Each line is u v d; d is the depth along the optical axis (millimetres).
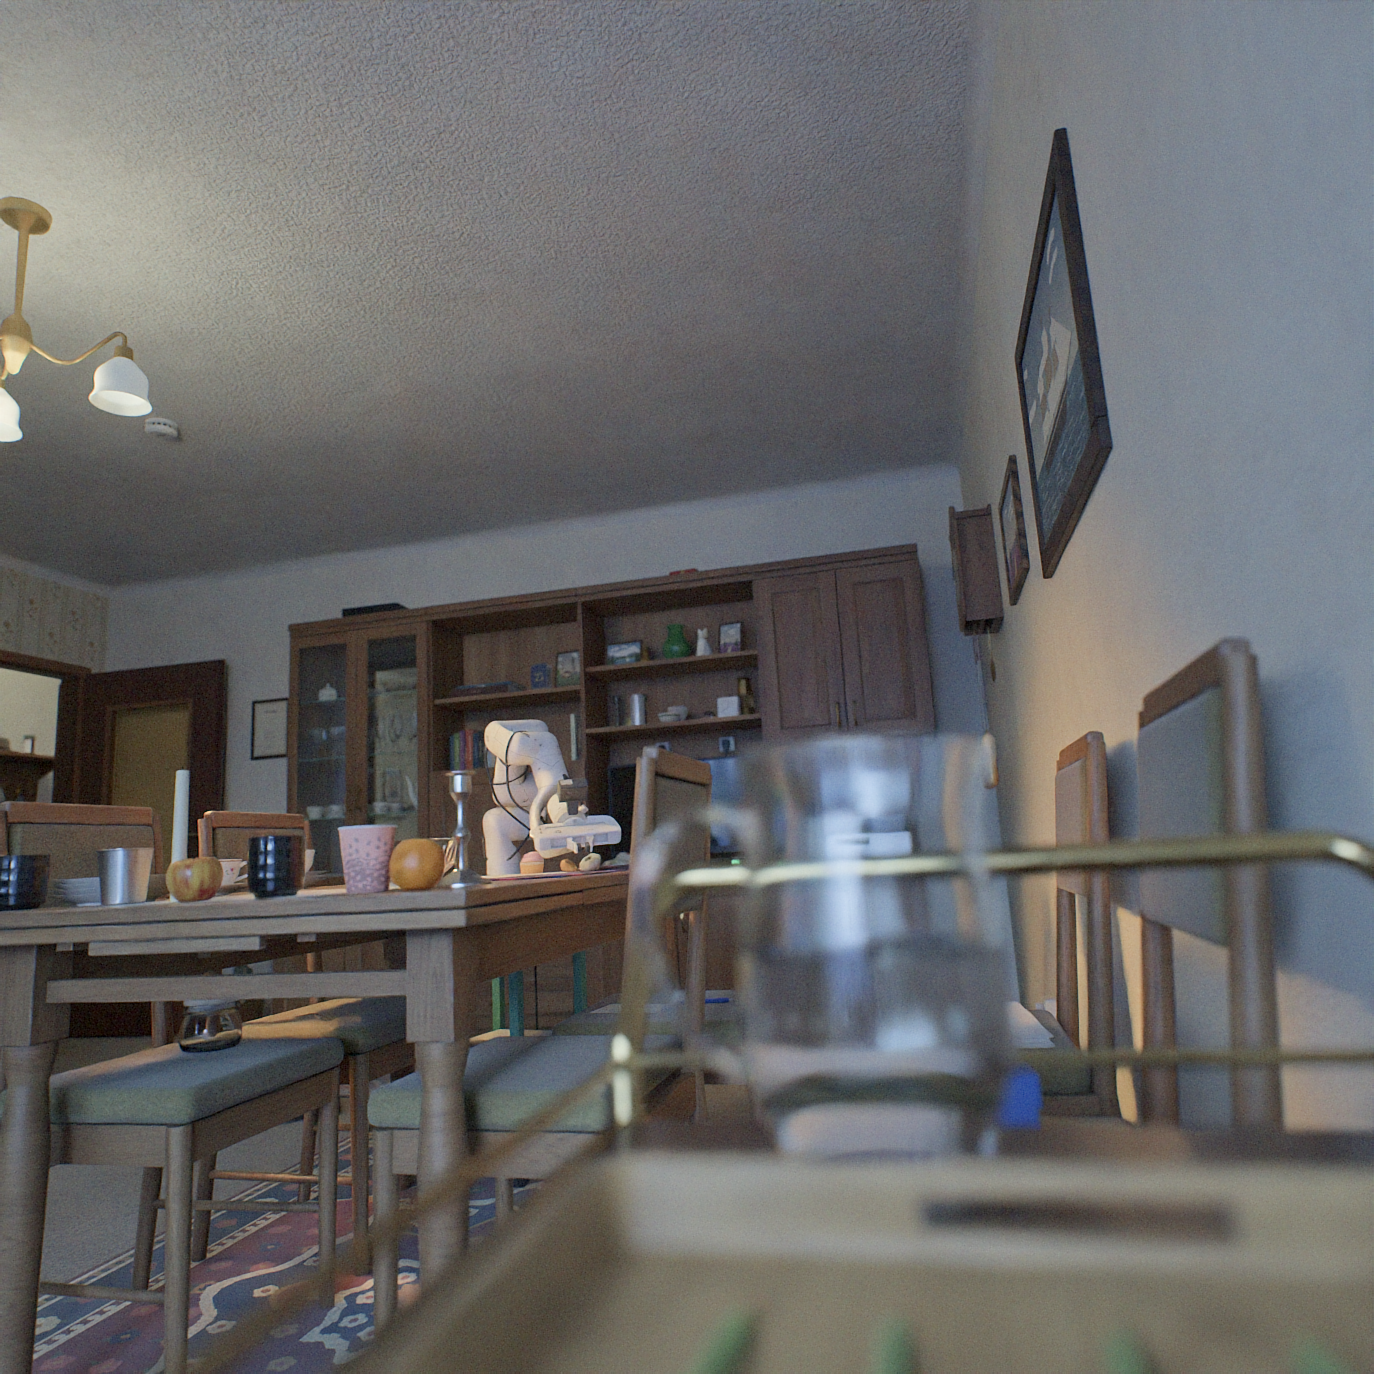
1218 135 855
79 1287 1453
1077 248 1433
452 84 2160
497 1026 2745
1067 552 1834
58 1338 1665
